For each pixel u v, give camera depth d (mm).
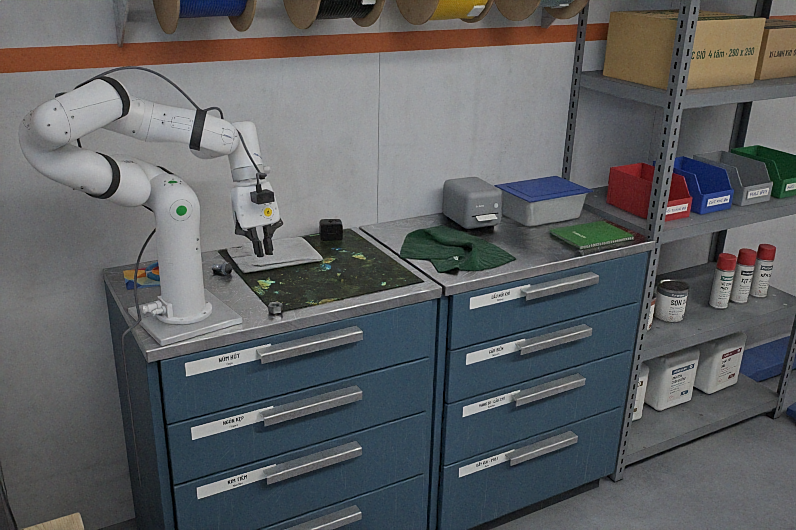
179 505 1883
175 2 1688
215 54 2049
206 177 2154
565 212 2611
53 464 2230
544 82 2607
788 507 2718
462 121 2502
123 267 2109
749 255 2916
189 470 1862
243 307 1905
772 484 2831
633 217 2586
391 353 2039
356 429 2071
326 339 1884
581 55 2597
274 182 2258
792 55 2628
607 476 2846
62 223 2011
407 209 2517
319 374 1950
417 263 2182
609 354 2474
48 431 2188
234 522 1982
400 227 2442
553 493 2584
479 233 2410
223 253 2209
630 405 2701
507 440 2380
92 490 2318
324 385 1971
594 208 2670
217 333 1781
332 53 2206
